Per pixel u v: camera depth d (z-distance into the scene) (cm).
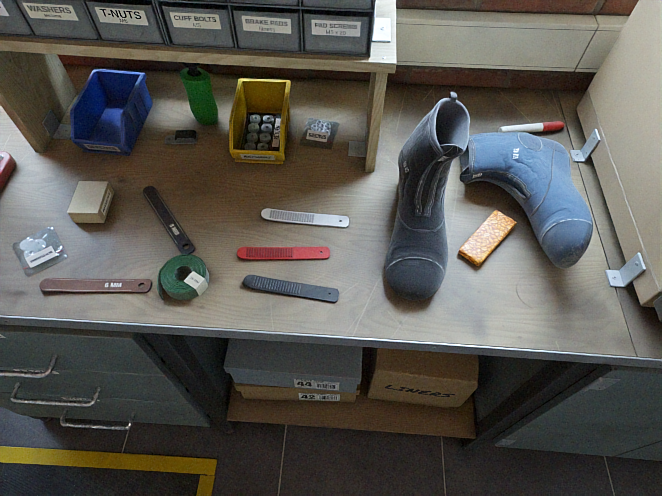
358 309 75.5
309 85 105.7
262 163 92.7
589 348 72.4
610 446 122.3
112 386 105.6
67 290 76.5
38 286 77.4
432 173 75.5
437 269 75.3
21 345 86.1
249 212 86.0
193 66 86.6
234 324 73.9
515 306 76.1
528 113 101.1
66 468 144.5
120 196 87.8
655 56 74.6
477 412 138.4
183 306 75.6
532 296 77.1
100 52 72.2
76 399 117.2
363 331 73.5
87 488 141.6
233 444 148.8
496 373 124.0
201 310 75.2
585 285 78.3
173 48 71.5
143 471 144.0
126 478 143.0
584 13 91.9
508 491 142.5
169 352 90.5
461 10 92.7
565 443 123.5
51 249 79.9
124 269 79.2
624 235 79.2
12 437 149.8
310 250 81.2
